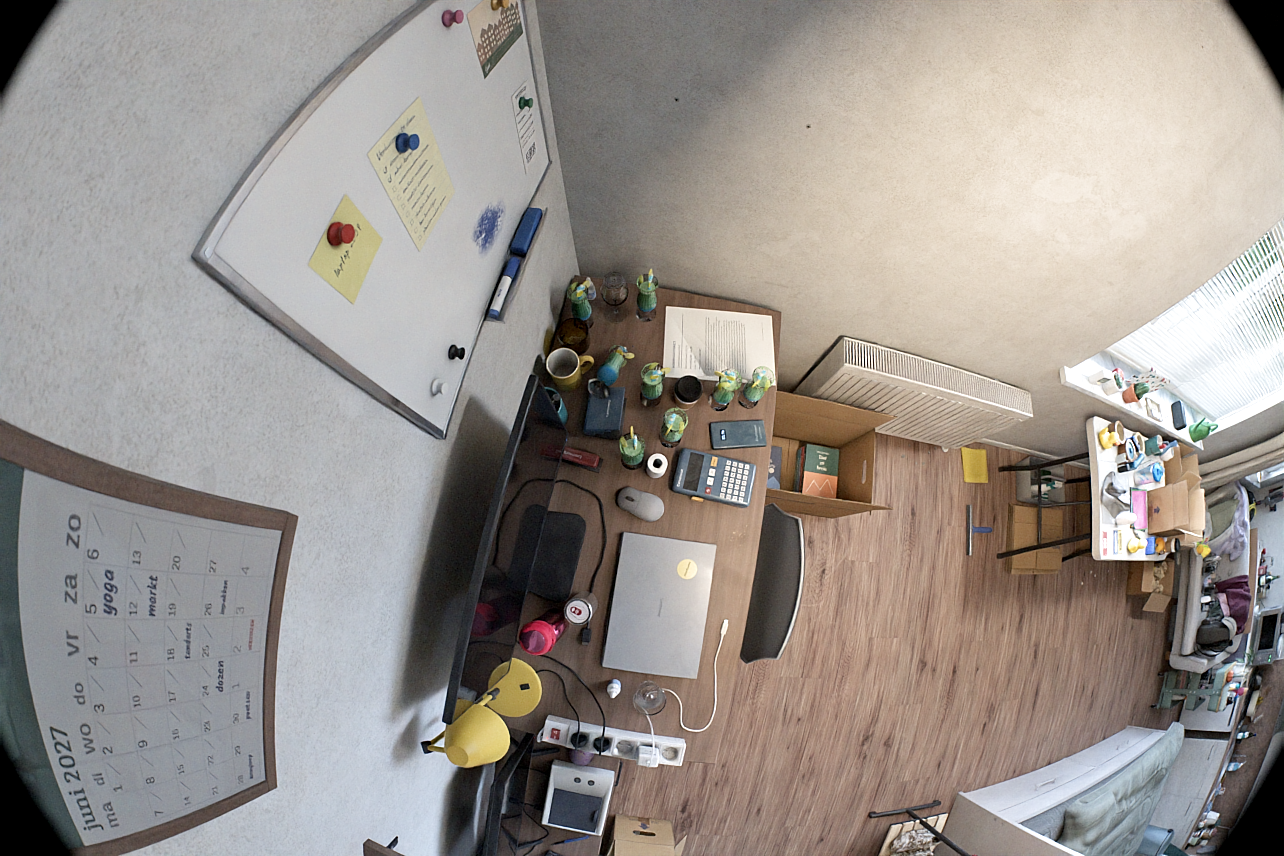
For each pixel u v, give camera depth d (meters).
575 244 1.148
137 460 0.148
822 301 1.169
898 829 1.131
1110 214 0.502
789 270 1.078
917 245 0.854
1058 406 1.301
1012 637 1.533
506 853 0.713
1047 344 0.995
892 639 1.565
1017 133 0.482
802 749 1.424
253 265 0.221
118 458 0.132
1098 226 0.548
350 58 0.231
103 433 0.119
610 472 1.027
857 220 0.846
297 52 0.180
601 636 0.913
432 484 0.611
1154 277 0.548
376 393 0.419
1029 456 1.823
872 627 1.584
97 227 0.086
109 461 0.124
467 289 0.588
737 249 1.047
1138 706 1.241
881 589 1.634
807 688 1.511
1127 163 0.375
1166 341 0.746
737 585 0.953
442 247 0.490
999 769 1.294
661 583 0.934
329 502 0.374
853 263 0.984
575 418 1.065
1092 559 1.632
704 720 0.854
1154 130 0.268
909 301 1.055
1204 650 0.907
